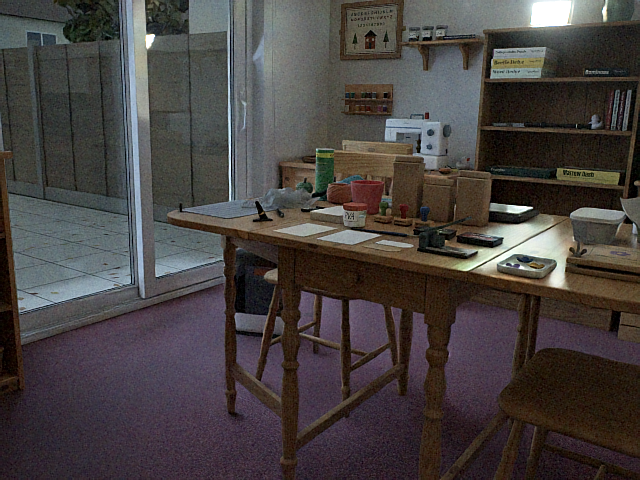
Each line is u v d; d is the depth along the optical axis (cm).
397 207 180.7
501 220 174.0
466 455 163.3
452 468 157.2
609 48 302.4
